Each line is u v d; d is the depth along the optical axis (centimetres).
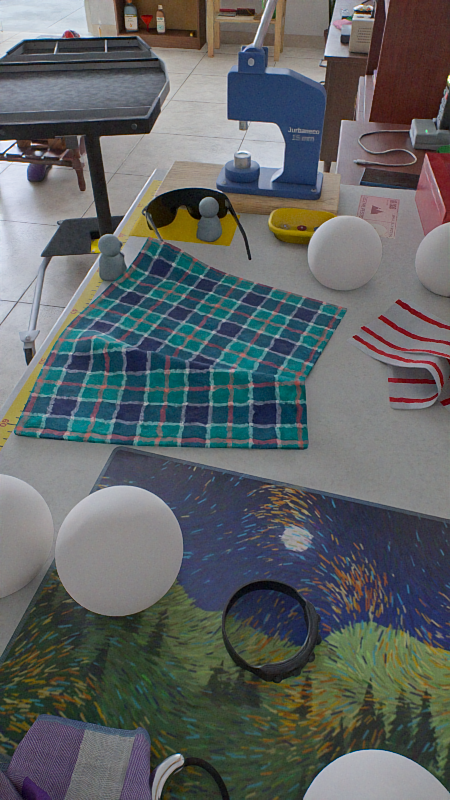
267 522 51.5
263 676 41.3
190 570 48.1
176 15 462.8
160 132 331.2
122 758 37.8
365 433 59.4
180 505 52.7
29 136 136.4
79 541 41.2
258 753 38.6
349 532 50.8
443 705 40.8
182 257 79.7
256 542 50.0
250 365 66.2
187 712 40.3
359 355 68.2
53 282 220.6
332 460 56.8
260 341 69.4
